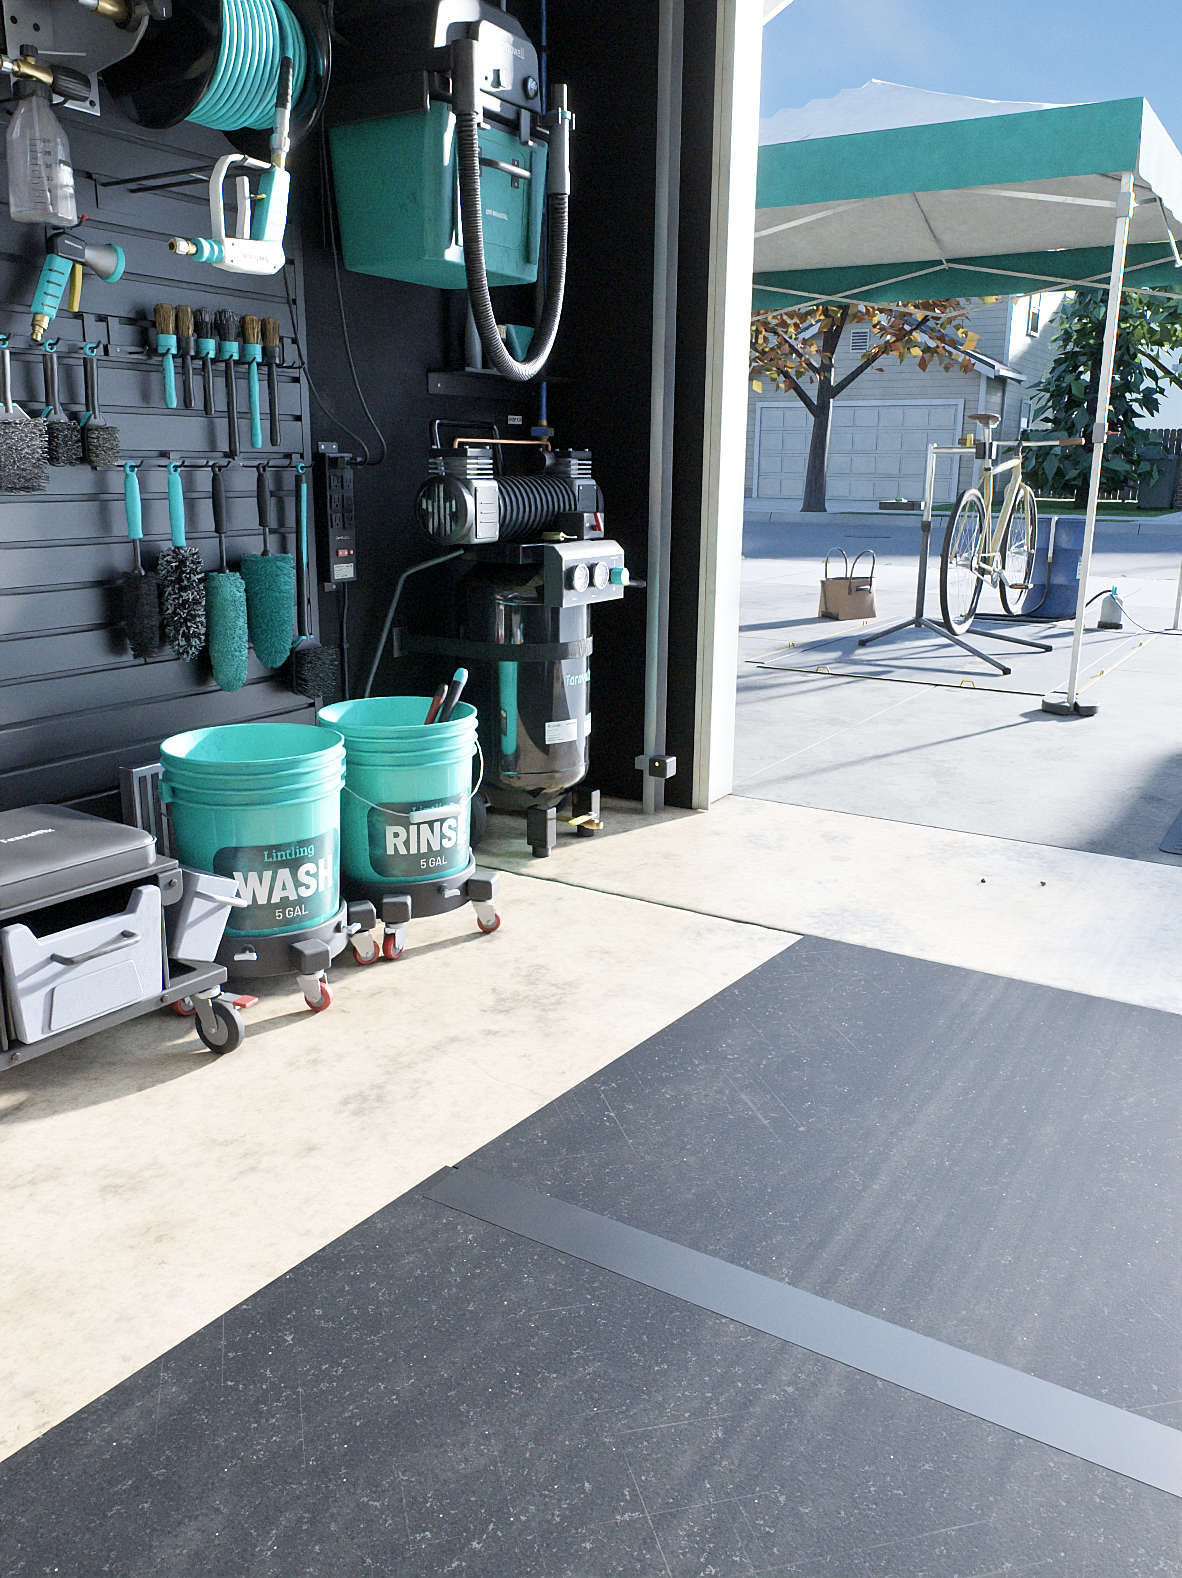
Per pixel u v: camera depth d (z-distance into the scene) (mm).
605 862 2911
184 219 2274
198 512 2394
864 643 6418
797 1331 1336
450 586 3119
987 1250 1478
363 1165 1651
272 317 2428
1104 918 2581
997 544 6248
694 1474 1146
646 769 3227
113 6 1862
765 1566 1051
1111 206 4337
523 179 2620
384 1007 2128
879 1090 1854
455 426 2906
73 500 2176
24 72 1867
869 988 2215
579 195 3163
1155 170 4551
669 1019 2093
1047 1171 1645
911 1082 1879
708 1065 1926
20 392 2049
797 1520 1098
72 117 2059
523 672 2834
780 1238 1497
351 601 2820
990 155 4472
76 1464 1151
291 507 2598
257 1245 1480
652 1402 1234
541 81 3066
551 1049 1982
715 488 3134
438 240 2444
